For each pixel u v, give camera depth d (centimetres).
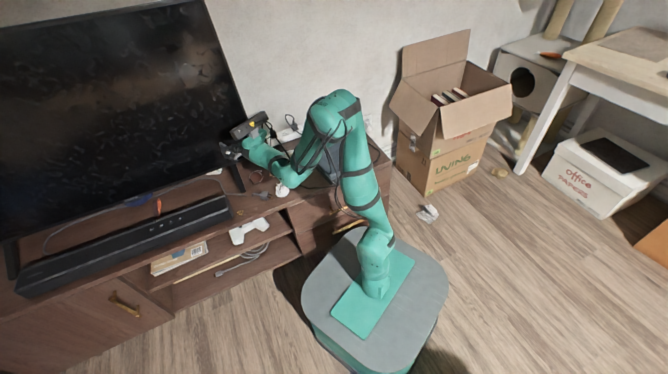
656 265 137.4
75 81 76.7
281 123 142.3
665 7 135.9
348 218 132.0
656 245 135.3
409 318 100.3
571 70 132.3
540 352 116.5
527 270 139.6
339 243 122.4
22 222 93.5
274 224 125.7
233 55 113.1
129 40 76.1
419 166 164.2
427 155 151.5
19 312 86.6
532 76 191.0
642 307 125.5
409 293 106.1
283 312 134.0
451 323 125.9
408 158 171.9
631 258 140.4
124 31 74.5
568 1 152.5
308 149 64.1
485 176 182.5
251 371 118.7
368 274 92.2
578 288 132.4
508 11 161.1
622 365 112.2
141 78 82.5
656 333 118.8
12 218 91.5
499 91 136.7
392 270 111.6
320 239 132.8
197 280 131.6
